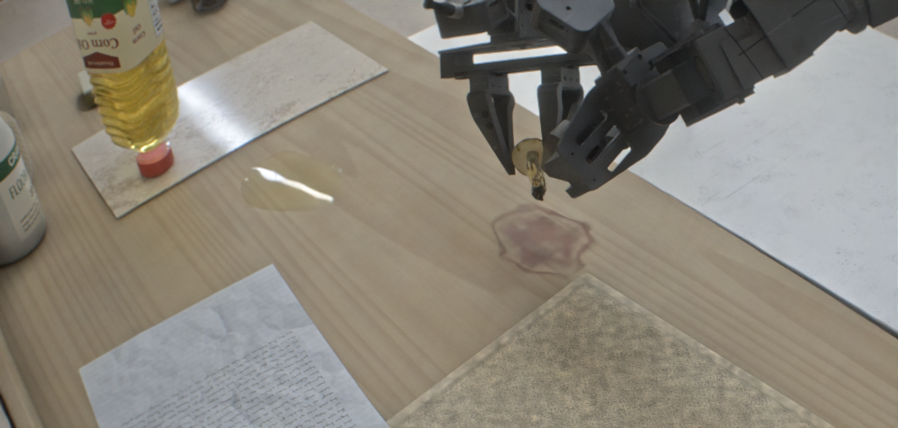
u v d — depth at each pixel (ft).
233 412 2.451
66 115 3.470
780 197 3.440
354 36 3.821
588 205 3.081
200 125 3.362
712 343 2.696
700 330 2.727
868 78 4.029
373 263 2.868
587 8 2.232
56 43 3.935
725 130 3.709
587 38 2.229
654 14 3.929
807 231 3.319
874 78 4.032
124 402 2.451
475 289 2.806
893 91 3.969
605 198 3.108
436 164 3.210
